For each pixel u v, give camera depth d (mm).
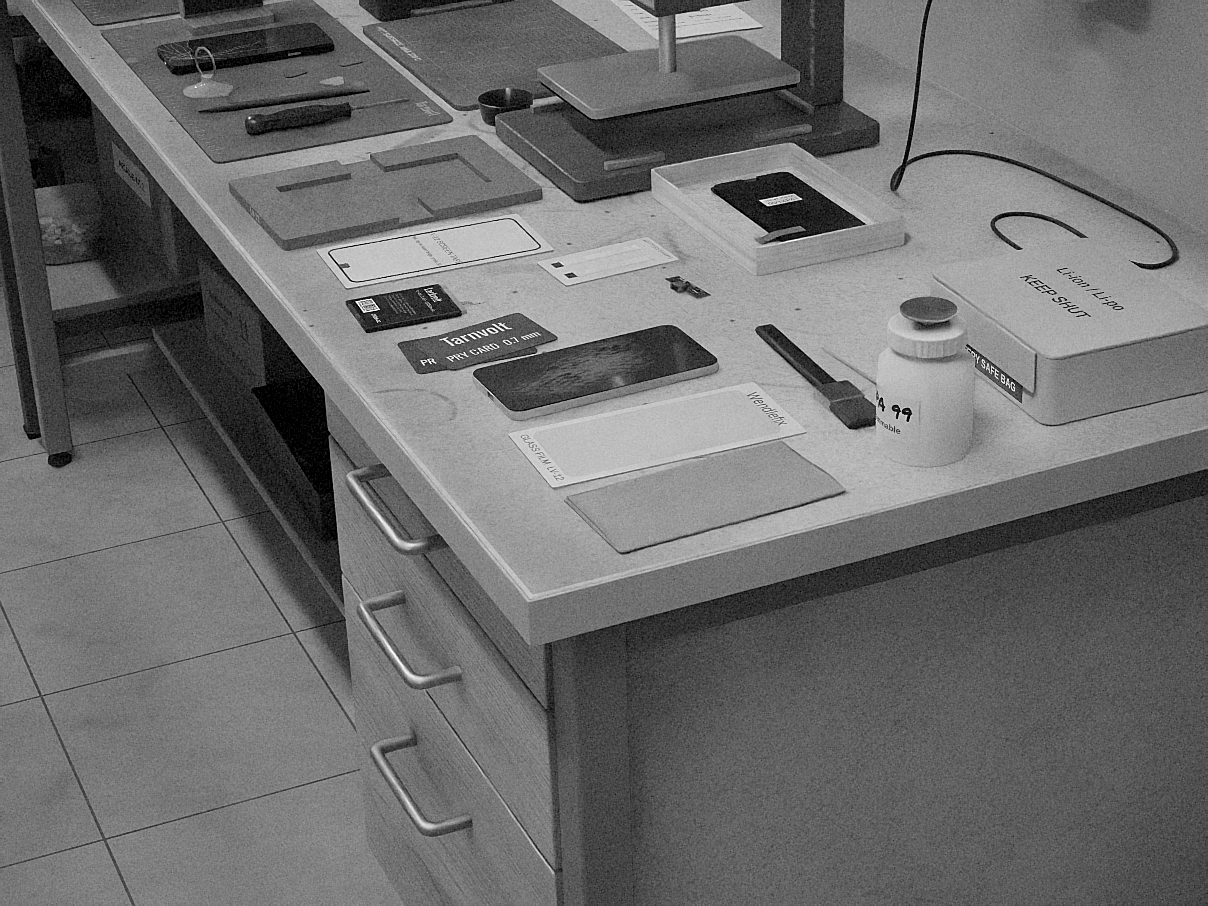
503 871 1613
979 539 1495
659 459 1485
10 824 2521
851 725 1560
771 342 1621
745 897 1585
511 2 2317
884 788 1596
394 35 2237
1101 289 1574
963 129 1986
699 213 1796
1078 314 1540
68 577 2972
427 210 1851
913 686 1568
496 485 1464
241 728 2667
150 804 2545
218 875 2434
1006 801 1650
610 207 1857
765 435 1509
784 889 1597
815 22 1952
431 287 1722
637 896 1545
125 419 3354
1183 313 1537
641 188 1879
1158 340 1513
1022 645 1594
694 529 1405
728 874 1570
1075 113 1908
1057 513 1513
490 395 1568
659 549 1390
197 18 2286
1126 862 1728
